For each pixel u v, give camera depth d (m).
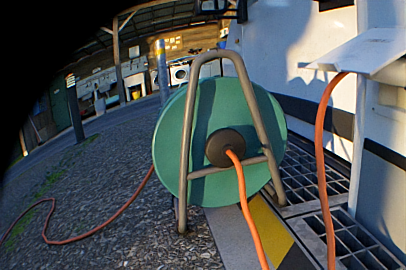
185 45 6.119
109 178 0.912
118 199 0.745
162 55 2.051
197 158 0.491
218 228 0.587
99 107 4.293
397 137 0.428
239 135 0.466
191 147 0.472
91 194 0.814
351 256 0.514
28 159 2.687
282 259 0.506
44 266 0.507
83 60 4.604
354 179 0.592
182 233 0.569
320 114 0.317
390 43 0.259
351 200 0.631
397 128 0.418
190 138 0.434
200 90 0.410
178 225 0.559
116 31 3.157
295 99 0.932
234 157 0.431
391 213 0.520
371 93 0.437
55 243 0.573
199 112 0.438
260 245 0.414
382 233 0.569
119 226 0.620
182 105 0.414
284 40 0.842
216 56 0.353
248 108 0.474
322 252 0.519
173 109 0.410
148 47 5.570
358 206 0.623
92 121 3.802
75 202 0.783
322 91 0.777
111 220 0.605
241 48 1.294
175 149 0.463
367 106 0.465
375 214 0.572
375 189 0.543
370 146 0.498
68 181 1.006
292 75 0.907
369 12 0.320
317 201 0.663
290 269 0.486
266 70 1.103
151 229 0.599
